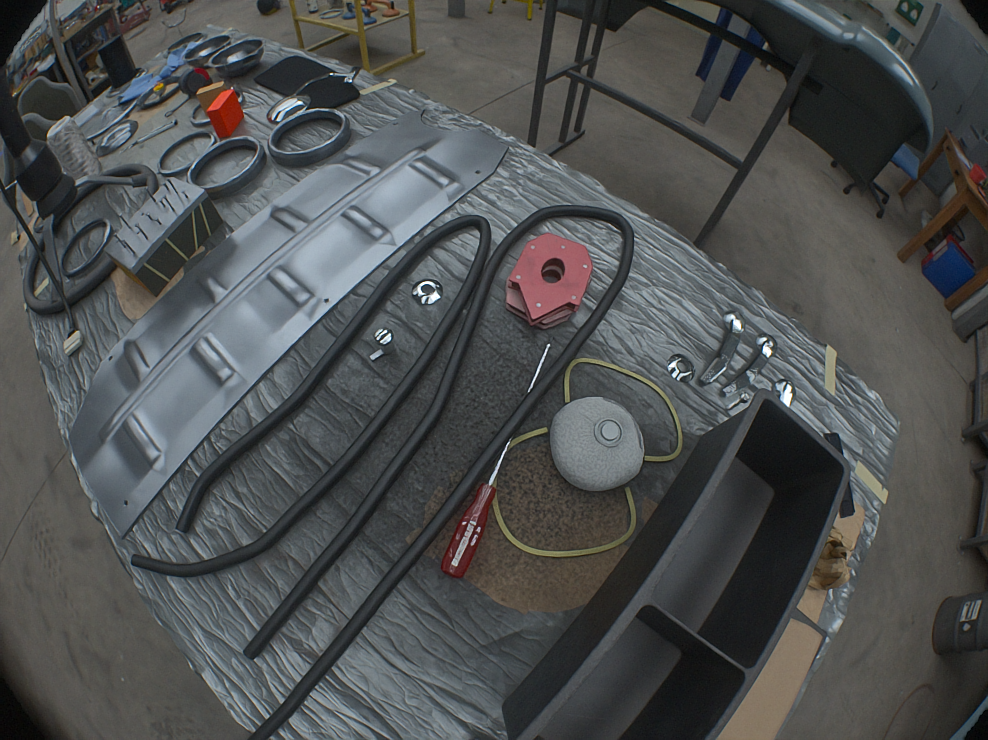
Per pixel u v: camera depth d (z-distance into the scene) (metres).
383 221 0.631
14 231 1.621
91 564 0.992
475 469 0.470
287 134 0.739
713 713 0.282
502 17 2.755
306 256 0.588
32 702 0.565
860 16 2.119
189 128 0.759
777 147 2.260
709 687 0.318
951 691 0.869
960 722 0.713
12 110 0.276
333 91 0.800
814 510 0.382
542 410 0.528
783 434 0.419
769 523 0.455
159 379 0.486
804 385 0.574
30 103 1.001
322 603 0.412
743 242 1.805
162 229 0.520
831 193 2.125
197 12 3.140
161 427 0.465
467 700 0.380
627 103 1.447
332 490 0.467
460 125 0.766
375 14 2.044
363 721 0.359
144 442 0.447
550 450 0.507
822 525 0.350
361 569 0.432
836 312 1.689
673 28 3.043
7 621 0.738
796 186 2.088
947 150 1.659
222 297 0.547
